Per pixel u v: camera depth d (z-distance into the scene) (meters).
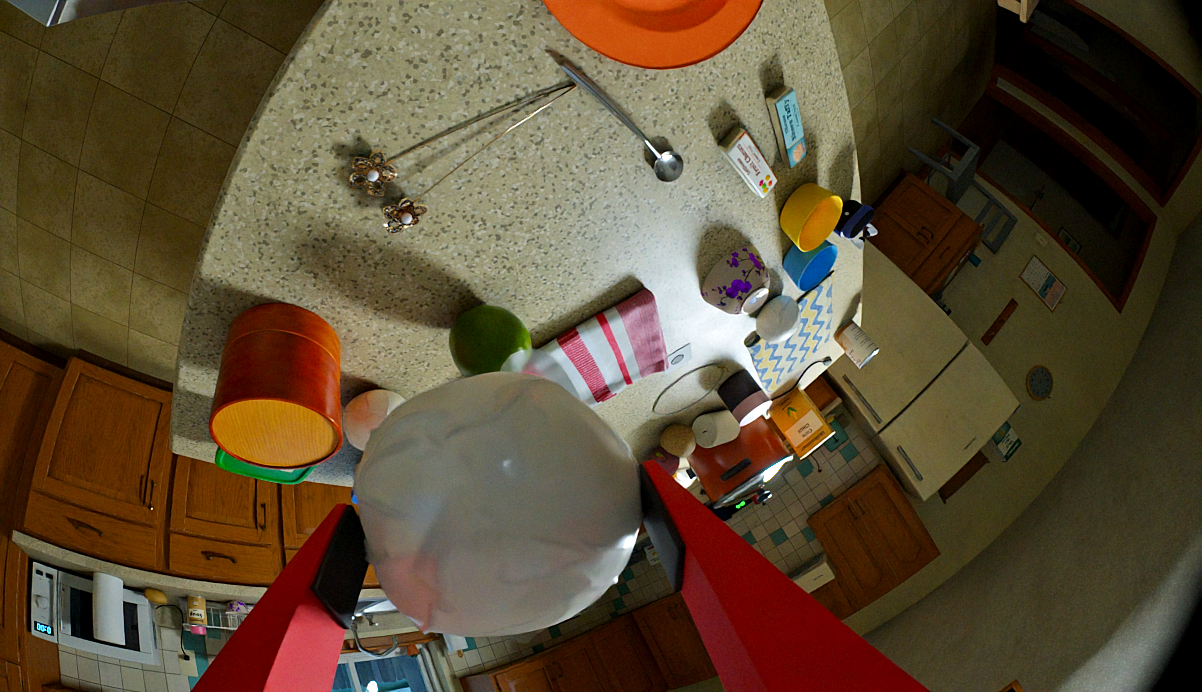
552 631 2.246
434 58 0.196
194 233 0.880
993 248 1.672
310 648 0.054
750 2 0.211
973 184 1.810
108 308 0.821
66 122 0.399
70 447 0.573
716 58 0.256
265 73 0.704
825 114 0.334
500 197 0.286
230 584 0.832
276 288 0.258
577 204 0.317
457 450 0.078
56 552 0.330
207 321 0.244
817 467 2.279
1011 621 0.533
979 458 1.208
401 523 0.072
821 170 0.397
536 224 0.317
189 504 0.894
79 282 0.691
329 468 0.453
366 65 0.183
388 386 0.386
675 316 0.494
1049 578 0.497
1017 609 0.555
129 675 0.410
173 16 0.452
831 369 1.858
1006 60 1.584
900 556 1.476
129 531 0.629
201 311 0.235
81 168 0.514
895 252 1.998
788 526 2.258
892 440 1.507
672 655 2.097
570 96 0.247
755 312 0.579
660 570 2.728
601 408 0.600
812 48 0.268
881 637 1.356
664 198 0.346
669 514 0.081
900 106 1.622
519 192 0.289
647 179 0.324
